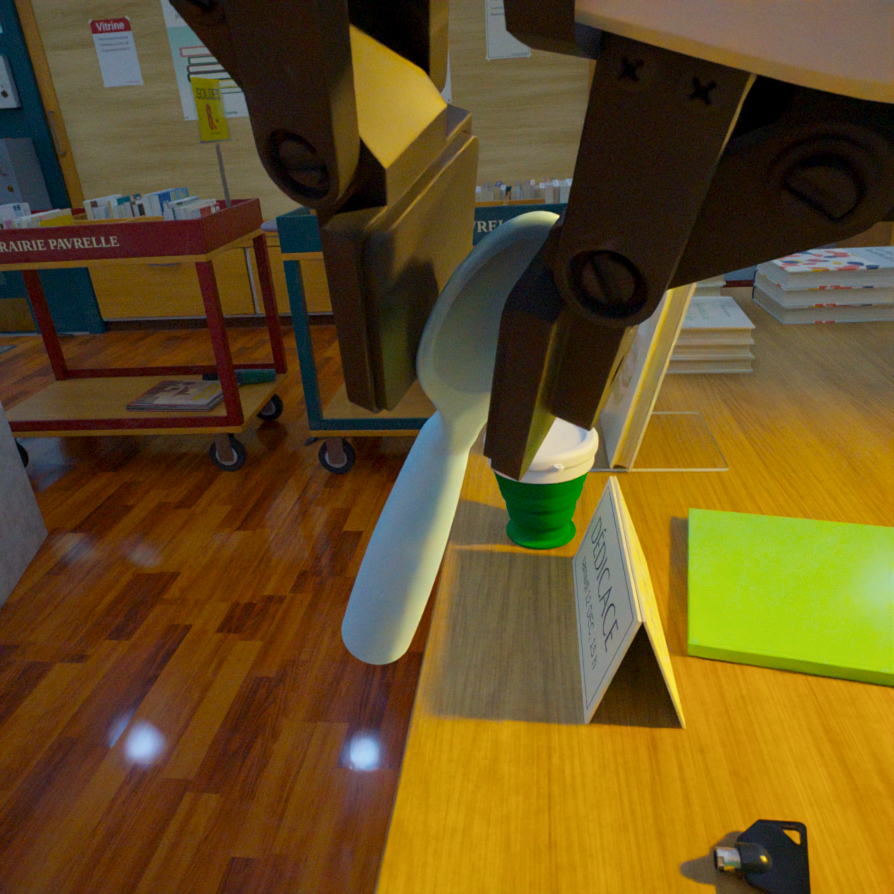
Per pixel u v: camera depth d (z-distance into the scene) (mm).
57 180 3803
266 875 1100
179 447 2607
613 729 396
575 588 509
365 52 85
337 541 1962
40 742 1370
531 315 81
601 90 59
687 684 423
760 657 429
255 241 2510
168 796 1241
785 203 62
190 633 1640
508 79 3438
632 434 651
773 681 421
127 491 2311
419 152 92
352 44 84
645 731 393
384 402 115
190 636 1630
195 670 1527
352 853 1125
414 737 399
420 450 143
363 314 98
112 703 1452
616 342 89
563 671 438
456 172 101
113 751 1339
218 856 1134
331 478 2310
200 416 2273
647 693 418
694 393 838
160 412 2431
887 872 315
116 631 1662
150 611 1724
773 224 67
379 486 2240
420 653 1534
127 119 3666
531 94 3456
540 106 3474
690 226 66
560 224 79
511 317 85
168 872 1114
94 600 1779
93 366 3589
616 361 96
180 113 3625
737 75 53
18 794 1264
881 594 472
